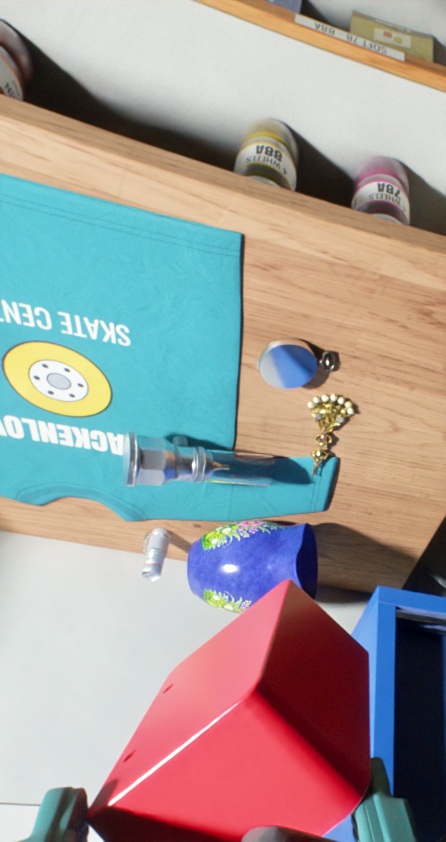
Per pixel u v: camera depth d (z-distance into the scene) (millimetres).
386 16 929
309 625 305
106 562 852
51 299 581
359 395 650
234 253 541
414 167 777
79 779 721
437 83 718
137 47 706
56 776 718
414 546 835
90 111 751
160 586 853
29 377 645
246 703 231
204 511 791
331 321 587
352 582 902
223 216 521
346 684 290
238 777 236
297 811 237
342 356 615
